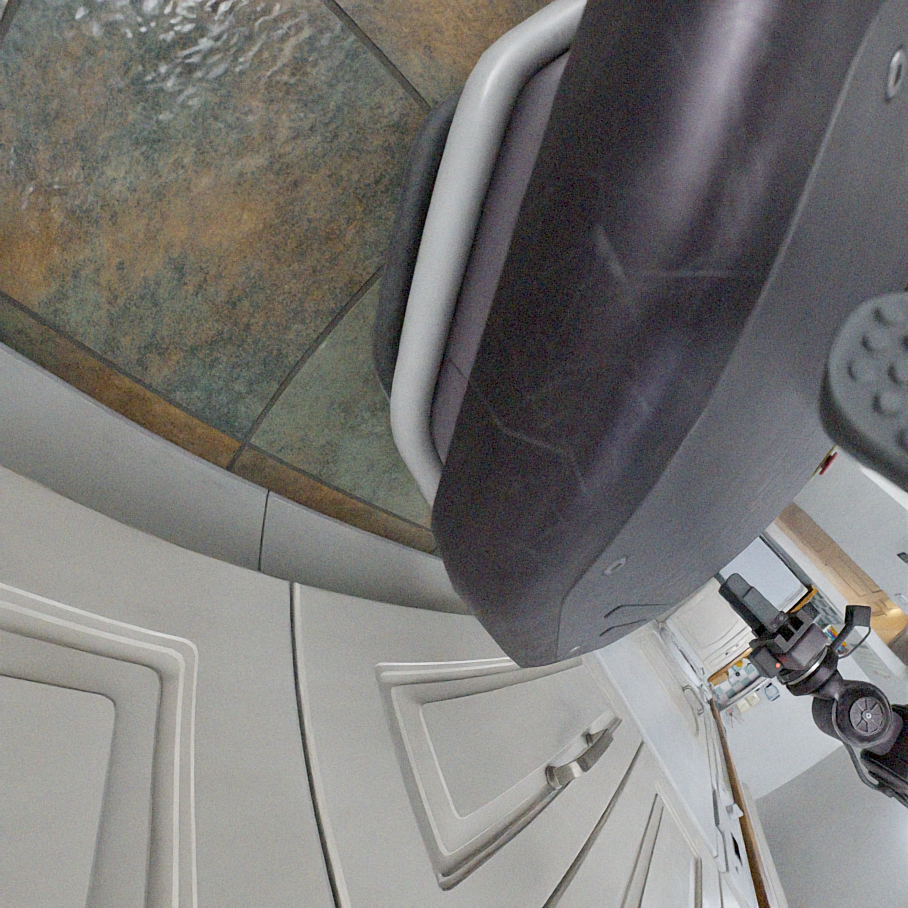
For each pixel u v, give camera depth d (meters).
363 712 0.159
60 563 0.077
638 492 0.053
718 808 0.340
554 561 0.060
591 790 0.224
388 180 0.187
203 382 0.226
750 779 1.582
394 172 0.185
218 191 0.146
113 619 0.086
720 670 2.020
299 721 0.132
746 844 0.290
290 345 0.241
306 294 0.221
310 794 0.098
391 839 0.100
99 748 0.050
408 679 0.214
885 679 1.114
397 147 0.173
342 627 0.200
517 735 0.234
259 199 0.162
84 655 0.068
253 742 0.100
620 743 0.340
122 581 0.100
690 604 2.502
